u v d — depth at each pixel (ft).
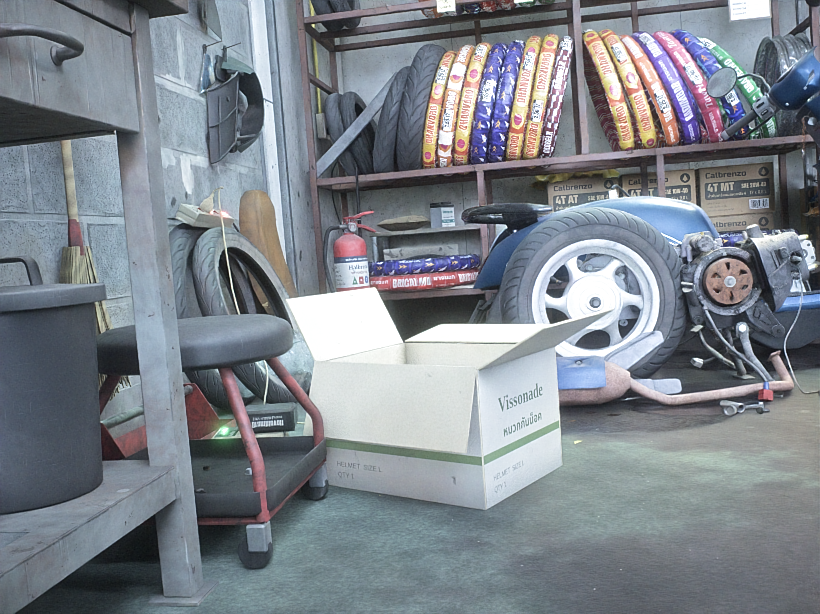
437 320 14.730
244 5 9.793
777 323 6.680
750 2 10.257
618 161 11.585
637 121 10.413
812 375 7.163
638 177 12.702
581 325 4.581
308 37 12.537
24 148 5.403
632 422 5.951
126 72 3.111
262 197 9.567
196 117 8.196
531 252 6.891
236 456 4.753
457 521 4.121
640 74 10.268
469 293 11.253
